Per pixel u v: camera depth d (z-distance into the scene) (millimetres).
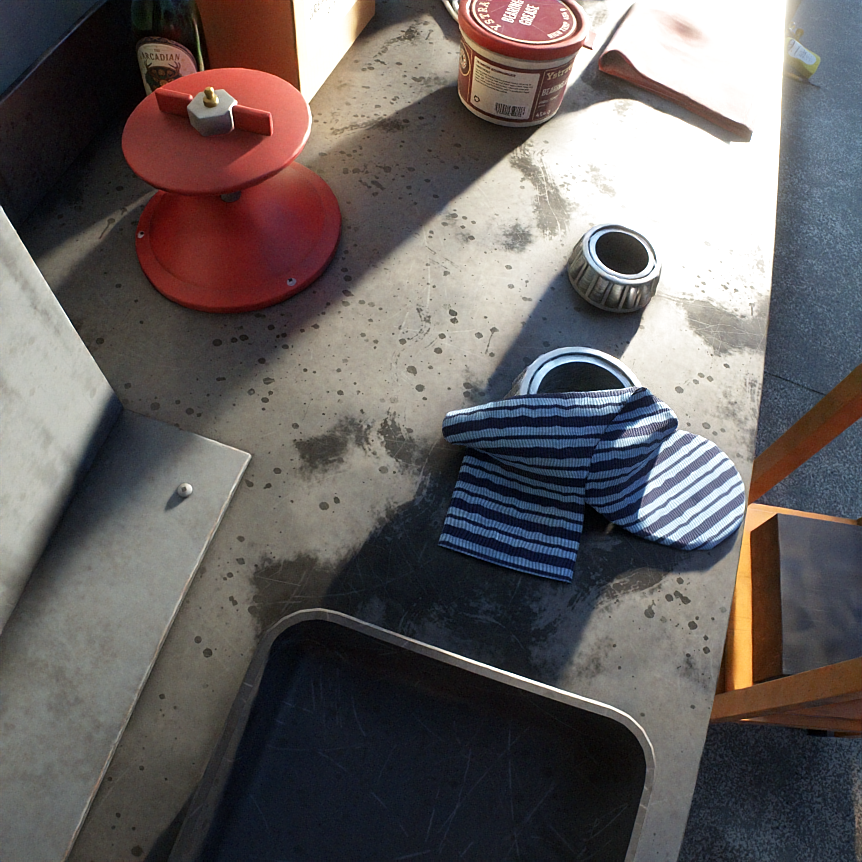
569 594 442
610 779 381
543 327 530
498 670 372
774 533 1107
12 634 402
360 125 617
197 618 422
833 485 1496
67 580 420
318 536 450
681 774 396
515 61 554
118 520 439
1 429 348
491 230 569
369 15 686
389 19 697
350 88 640
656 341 531
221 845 360
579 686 418
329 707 402
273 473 466
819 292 1744
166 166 434
